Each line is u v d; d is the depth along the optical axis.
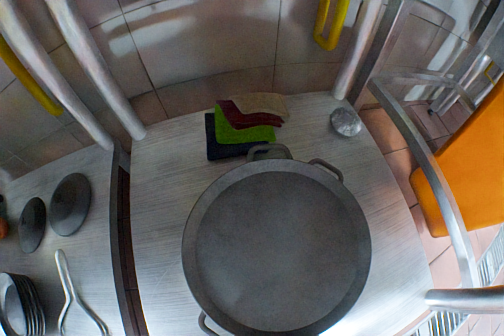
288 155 0.320
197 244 0.271
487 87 0.524
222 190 0.308
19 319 0.132
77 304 0.224
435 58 0.462
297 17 0.328
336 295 0.233
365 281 0.225
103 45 0.262
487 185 0.228
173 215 0.313
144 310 0.238
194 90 0.451
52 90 0.197
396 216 0.306
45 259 0.253
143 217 0.309
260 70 0.448
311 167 0.310
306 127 0.395
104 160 0.364
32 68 0.146
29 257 0.247
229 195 0.306
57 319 0.197
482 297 0.107
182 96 0.456
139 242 0.289
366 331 0.217
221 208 0.296
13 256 0.237
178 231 0.301
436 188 0.282
